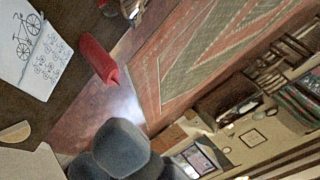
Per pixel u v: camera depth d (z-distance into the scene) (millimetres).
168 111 3061
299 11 2163
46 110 525
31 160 1412
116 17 373
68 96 519
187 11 1204
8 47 309
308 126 2699
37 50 336
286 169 2217
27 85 396
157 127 3691
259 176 2535
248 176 2665
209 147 3611
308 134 2700
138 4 296
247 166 3285
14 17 276
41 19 297
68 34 352
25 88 399
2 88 384
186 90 2587
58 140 1923
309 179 1556
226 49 2050
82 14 332
